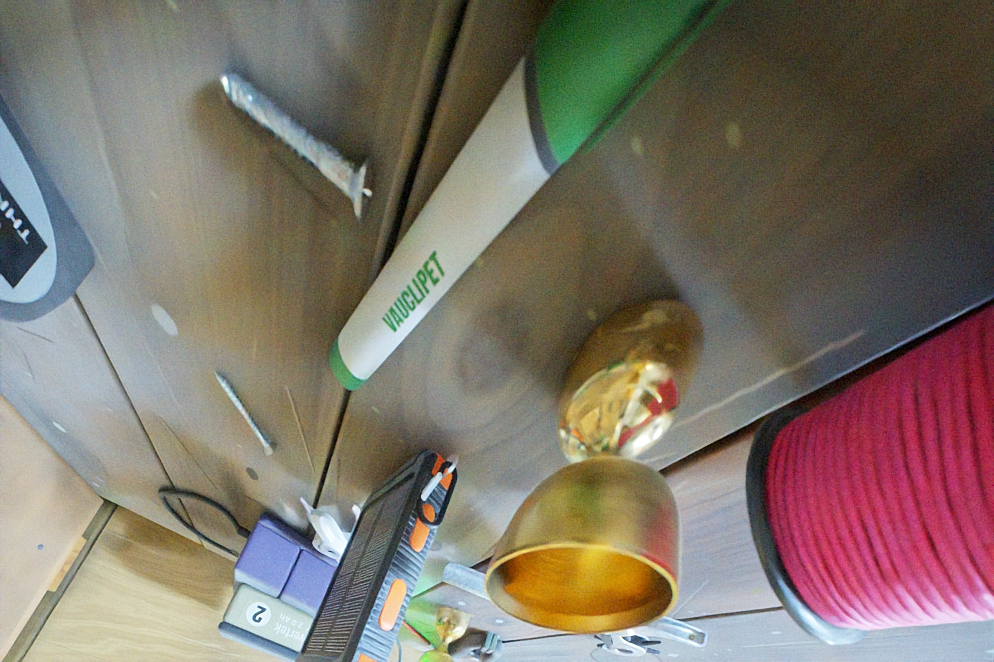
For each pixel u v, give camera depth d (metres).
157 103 0.087
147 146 0.096
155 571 0.475
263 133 0.086
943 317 0.077
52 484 0.330
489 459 0.158
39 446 0.300
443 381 0.131
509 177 0.070
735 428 0.112
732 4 0.055
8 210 0.102
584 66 0.056
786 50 0.057
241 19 0.072
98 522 0.447
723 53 0.059
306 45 0.072
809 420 0.082
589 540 0.068
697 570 0.179
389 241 0.101
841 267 0.075
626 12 0.051
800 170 0.066
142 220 0.114
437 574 0.291
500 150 0.067
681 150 0.069
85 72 0.087
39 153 0.106
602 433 0.097
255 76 0.078
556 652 0.373
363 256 0.102
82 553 0.439
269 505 0.277
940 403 0.061
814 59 0.057
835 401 0.079
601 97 0.059
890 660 0.194
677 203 0.075
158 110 0.088
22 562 0.336
